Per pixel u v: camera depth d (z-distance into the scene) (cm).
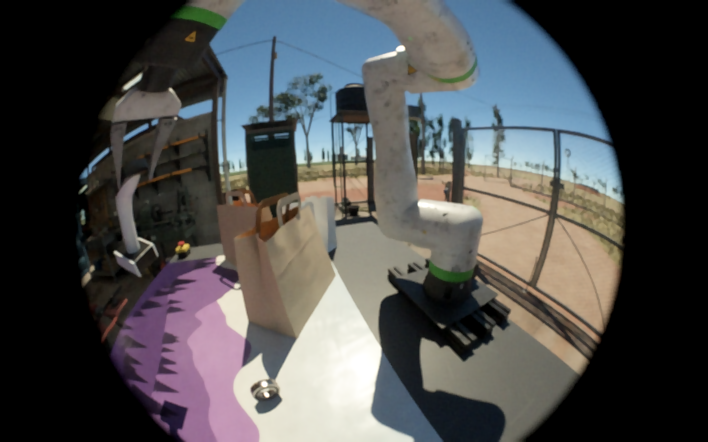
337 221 438.6
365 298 60.5
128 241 17.6
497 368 28.4
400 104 41.0
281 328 45.3
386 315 52.6
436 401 25.8
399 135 44.4
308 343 43.5
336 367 36.8
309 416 24.8
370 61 37.2
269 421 22.2
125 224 16.5
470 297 48.7
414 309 53.8
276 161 394.0
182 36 6.4
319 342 43.9
